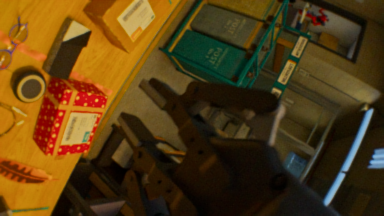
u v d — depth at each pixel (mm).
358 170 3217
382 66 2469
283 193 81
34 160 531
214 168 102
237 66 1836
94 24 502
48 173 600
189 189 116
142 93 2271
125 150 2150
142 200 133
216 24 2024
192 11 2098
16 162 474
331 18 5810
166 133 3315
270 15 1850
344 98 3318
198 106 137
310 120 5550
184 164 122
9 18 318
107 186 1869
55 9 395
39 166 556
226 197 103
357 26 5260
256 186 96
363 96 2829
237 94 112
